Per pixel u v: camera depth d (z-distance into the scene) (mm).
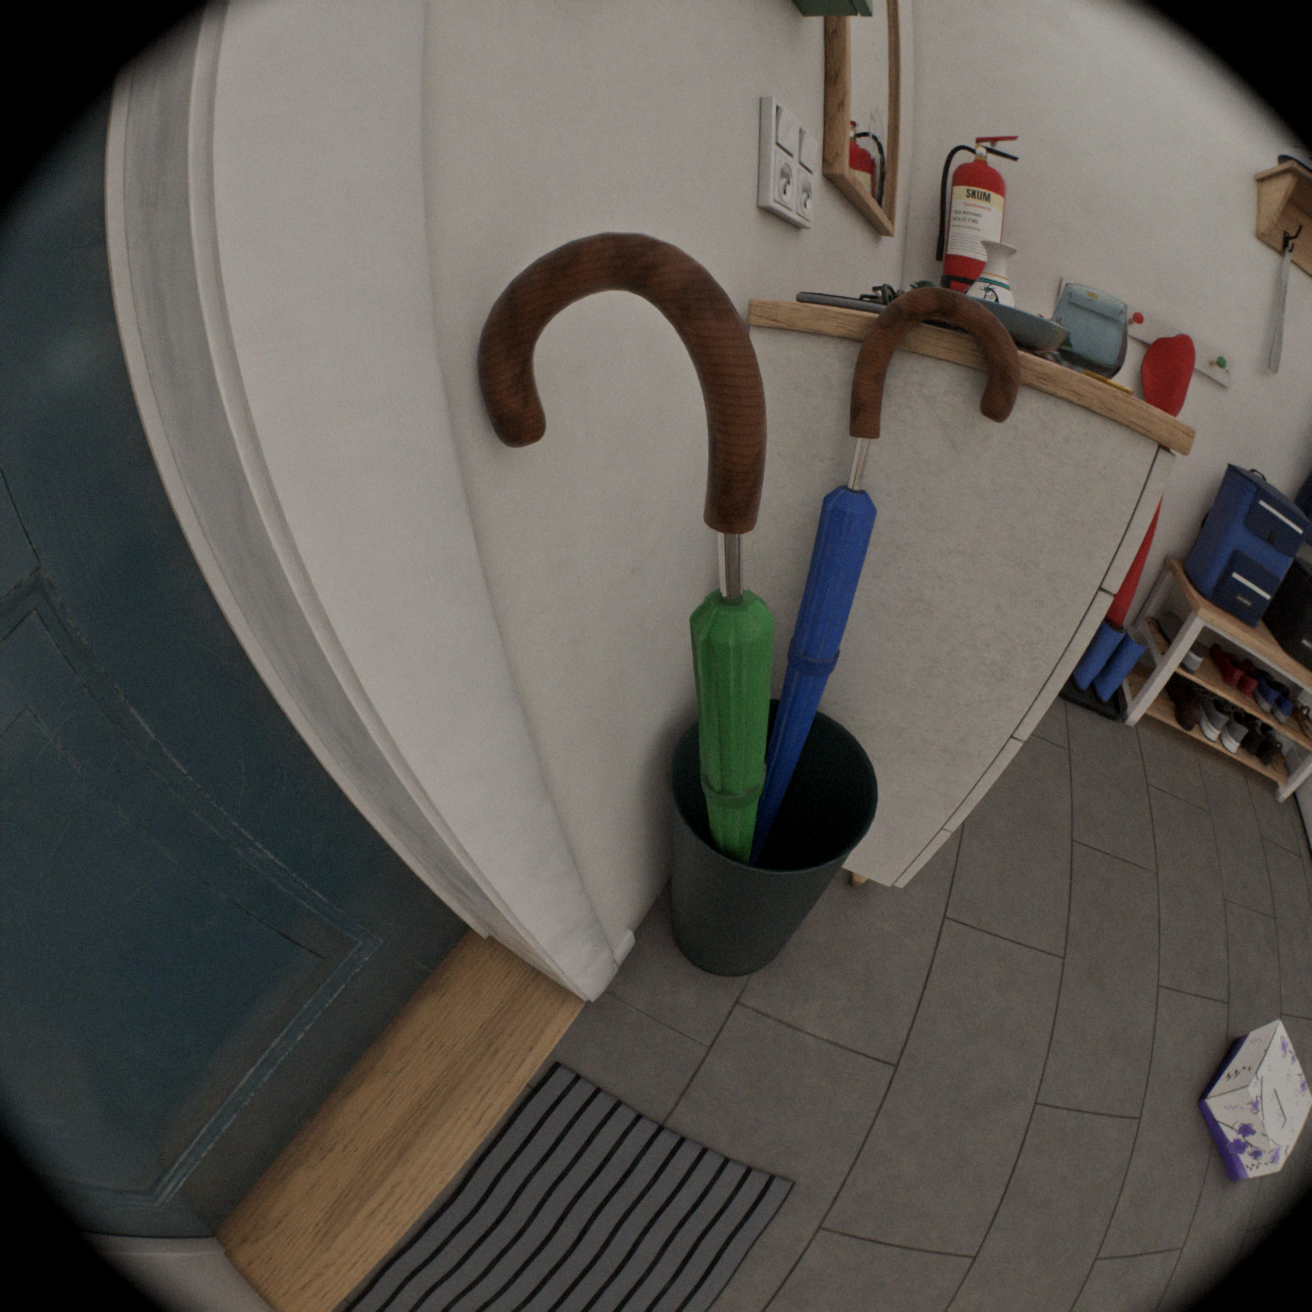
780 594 493
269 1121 350
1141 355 743
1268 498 554
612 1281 320
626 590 362
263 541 134
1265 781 858
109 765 205
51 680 151
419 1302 228
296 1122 400
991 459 307
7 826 107
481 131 105
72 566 149
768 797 583
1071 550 308
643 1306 286
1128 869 769
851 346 310
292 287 85
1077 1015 568
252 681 317
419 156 89
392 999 590
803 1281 311
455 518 185
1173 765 967
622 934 707
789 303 304
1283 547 571
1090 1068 483
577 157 148
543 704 318
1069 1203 295
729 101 195
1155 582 1070
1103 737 1066
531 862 344
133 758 228
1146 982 569
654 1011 670
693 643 268
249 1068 343
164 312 86
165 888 254
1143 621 1120
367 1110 475
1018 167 600
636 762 502
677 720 571
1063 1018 572
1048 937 699
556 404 225
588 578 313
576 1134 509
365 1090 500
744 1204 424
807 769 594
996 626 385
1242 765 925
